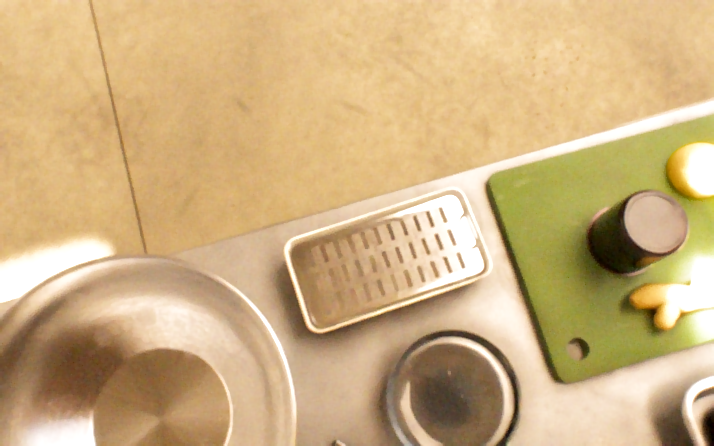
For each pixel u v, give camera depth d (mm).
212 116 1597
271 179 1555
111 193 1540
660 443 596
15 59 1632
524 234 636
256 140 1582
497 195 646
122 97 1608
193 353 608
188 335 601
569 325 612
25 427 554
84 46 1644
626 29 1679
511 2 1696
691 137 666
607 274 626
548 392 607
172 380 602
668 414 603
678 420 602
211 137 1582
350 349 615
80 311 570
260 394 574
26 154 1564
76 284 539
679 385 610
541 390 607
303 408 600
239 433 582
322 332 580
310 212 1534
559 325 612
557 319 614
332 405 601
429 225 613
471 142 1588
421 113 1607
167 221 1524
